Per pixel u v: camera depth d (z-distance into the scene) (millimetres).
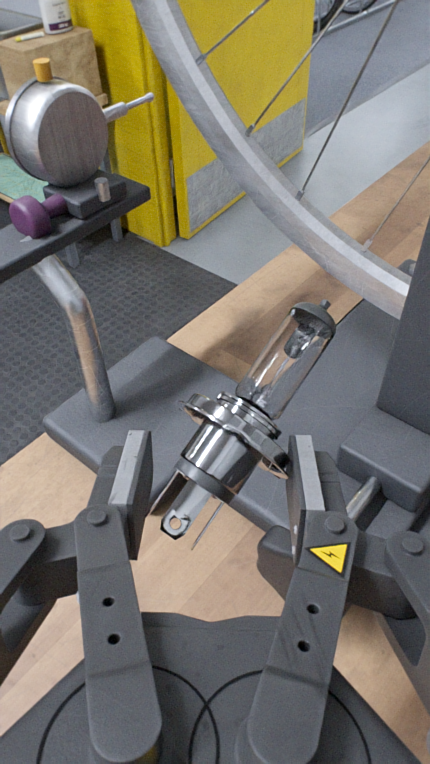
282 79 2385
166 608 338
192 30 1806
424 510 355
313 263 583
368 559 142
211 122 394
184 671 112
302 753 91
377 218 640
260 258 2170
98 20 1784
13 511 388
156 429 407
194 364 452
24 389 1719
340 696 108
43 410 1657
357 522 337
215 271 2119
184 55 380
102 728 94
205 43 1882
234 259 2170
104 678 102
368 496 332
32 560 137
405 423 355
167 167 2062
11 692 309
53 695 108
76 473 409
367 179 2586
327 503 159
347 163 2704
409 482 325
